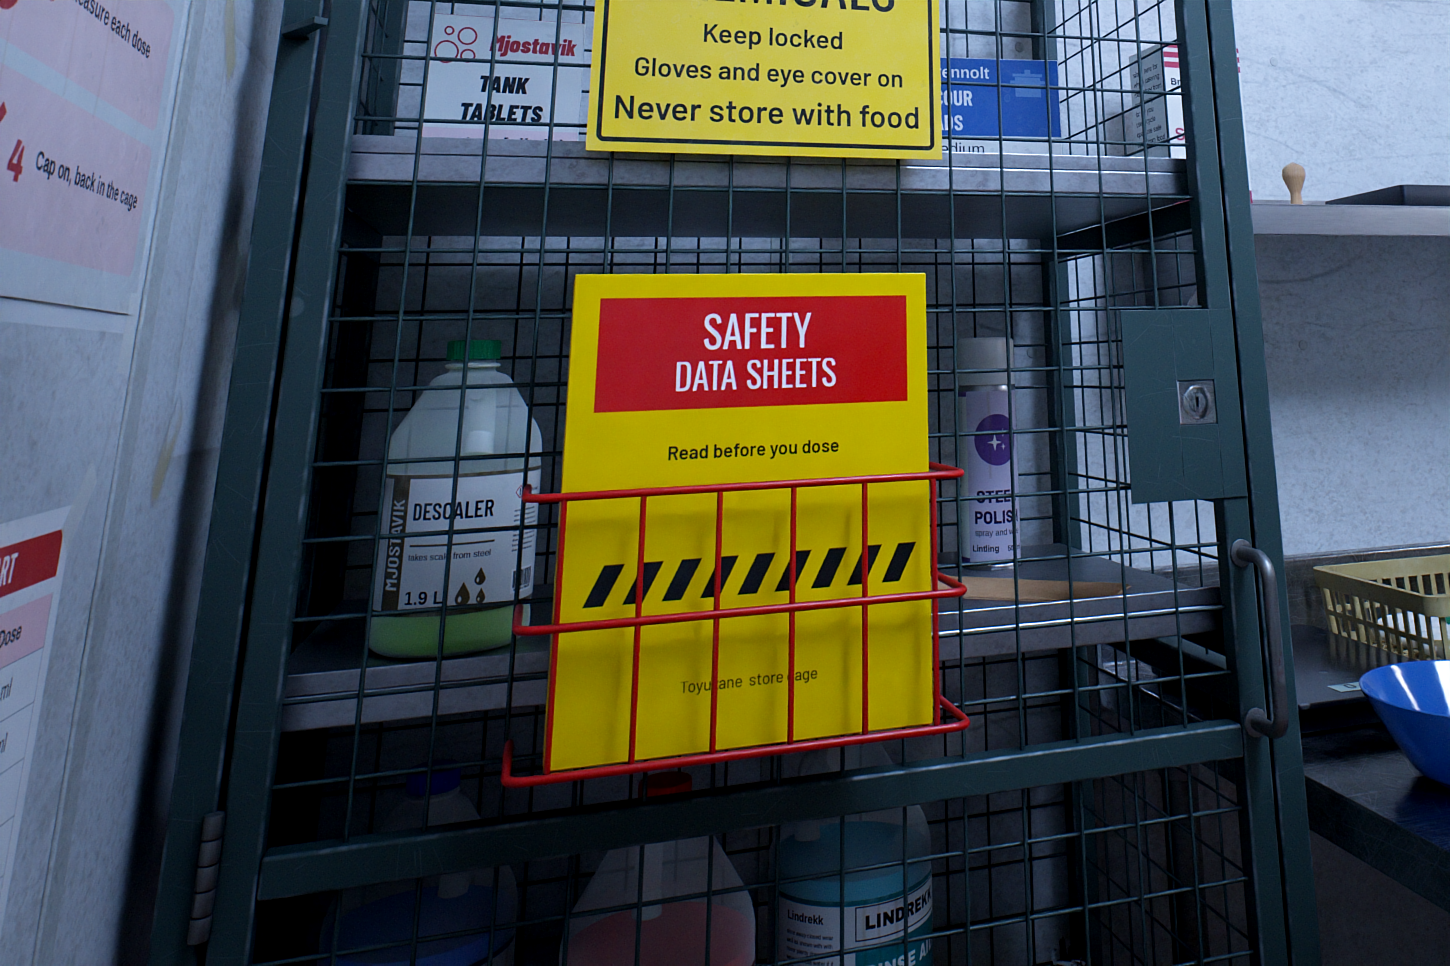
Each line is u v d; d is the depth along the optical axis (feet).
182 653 2.859
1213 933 4.670
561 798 4.126
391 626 3.085
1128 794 4.715
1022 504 4.900
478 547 3.158
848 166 3.502
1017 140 3.614
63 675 2.142
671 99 3.273
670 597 2.727
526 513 3.293
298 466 2.778
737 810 2.862
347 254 3.936
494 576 3.169
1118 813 4.683
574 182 3.251
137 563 2.495
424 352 4.374
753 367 2.923
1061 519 4.777
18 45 1.787
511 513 3.241
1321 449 5.388
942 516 4.788
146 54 2.326
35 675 2.009
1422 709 3.597
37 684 2.019
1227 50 3.892
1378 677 3.610
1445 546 5.295
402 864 2.633
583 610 2.665
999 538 4.185
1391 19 6.187
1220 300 3.635
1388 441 5.504
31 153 1.856
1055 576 4.004
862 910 3.549
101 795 2.377
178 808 2.541
